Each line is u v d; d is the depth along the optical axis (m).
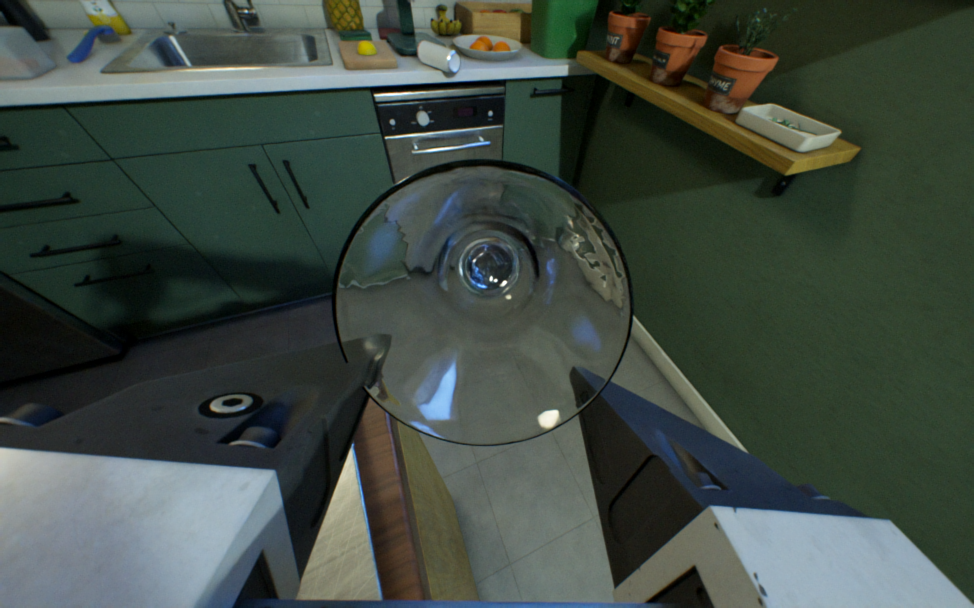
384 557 0.214
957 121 0.536
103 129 0.802
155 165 0.891
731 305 1.003
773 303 0.885
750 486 0.064
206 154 0.918
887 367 0.701
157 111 0.816
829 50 0.653
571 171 1.495
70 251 0.923
